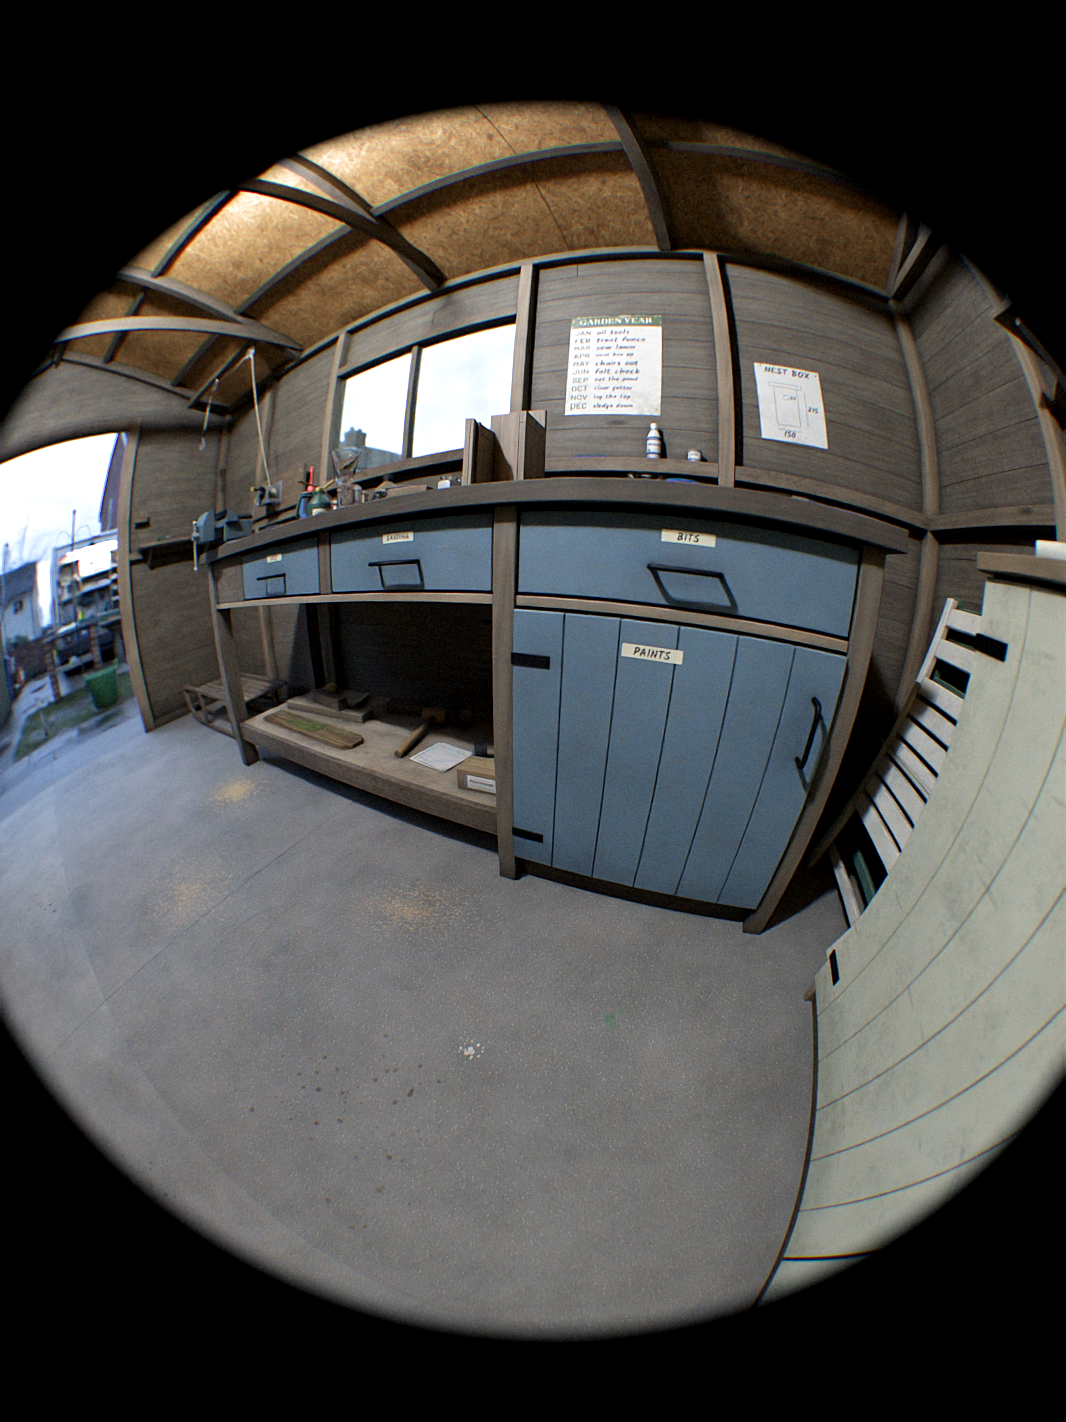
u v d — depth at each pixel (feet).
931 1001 0.707
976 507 1.498
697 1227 0.543
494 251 2.152
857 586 1.555
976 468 1.314
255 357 3.285
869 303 1.285
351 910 2.624
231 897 2.422
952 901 0.859
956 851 0.936
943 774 1.156
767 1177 0.745
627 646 2.074
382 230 1.349
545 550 2.084
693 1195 0.767
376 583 2.557
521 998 2.105
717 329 2.223
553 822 2.693
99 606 11.043
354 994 1.948
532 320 2.810
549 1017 1.980
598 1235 0.593
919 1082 0.475
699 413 2.834
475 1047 1.744
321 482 4.359
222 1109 0.805
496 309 2.842
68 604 8.643
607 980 2.247
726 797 2.178
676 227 1.445
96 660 7.686
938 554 2.278
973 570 1.749
